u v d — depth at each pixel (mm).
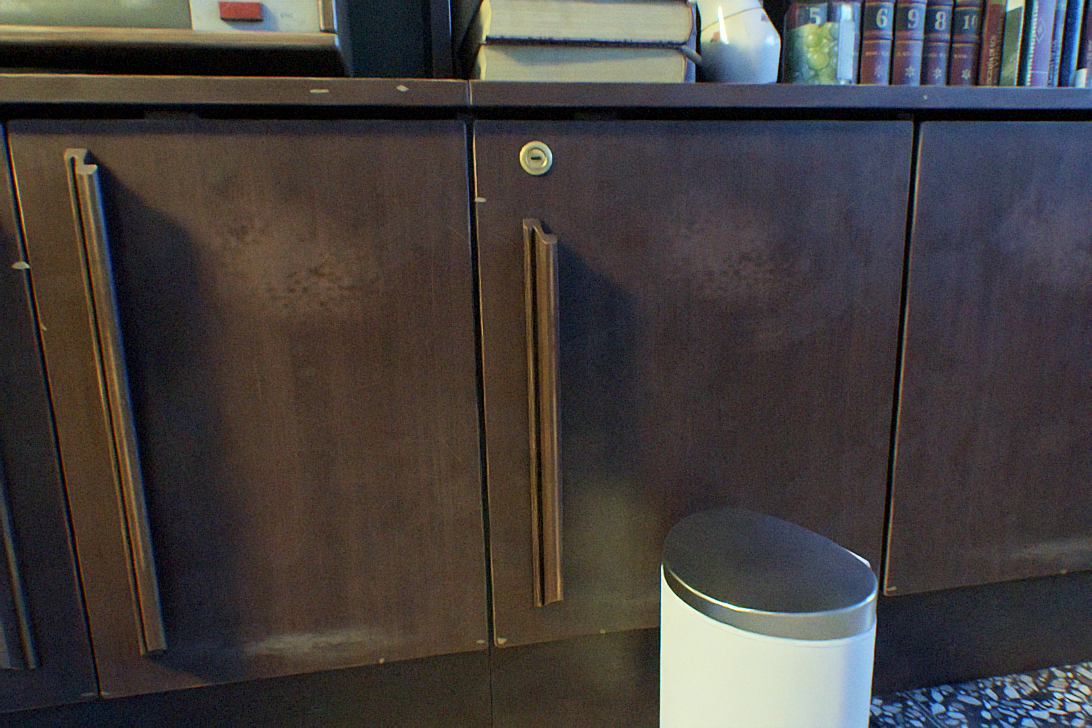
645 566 762
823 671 545
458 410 691
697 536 657
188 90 584
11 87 560
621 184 678
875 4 879
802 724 554
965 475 818
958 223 753
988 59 923
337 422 671
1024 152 752
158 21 609
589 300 694
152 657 681
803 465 775
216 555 674
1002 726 842
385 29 1028
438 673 779
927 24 905
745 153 695
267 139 613
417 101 619
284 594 694
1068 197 772
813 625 538
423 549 712
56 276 603
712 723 588
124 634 672
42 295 604
